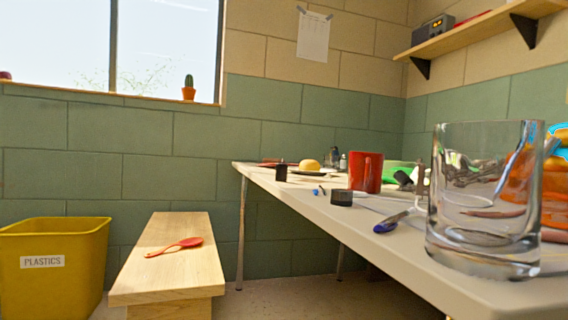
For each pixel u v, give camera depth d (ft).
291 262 5.827
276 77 5.450
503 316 0.525
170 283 2.388
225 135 5.242
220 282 2.465
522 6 3.617
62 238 3.742
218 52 5.542
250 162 5.419
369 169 1.867
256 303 4.756
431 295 0.676
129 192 4.828
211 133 5.164
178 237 3.577
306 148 5.741
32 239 3.656
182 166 5.056
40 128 4.393
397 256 0.799
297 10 5.478
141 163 4.852
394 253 0.814
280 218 5.684
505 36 4.317
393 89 6.264
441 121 5.403
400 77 6.297
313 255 5.966
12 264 3.634
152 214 4.963
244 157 5.377
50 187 4.486
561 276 0.708
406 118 6.353
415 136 6.056
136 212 4.884
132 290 2.236
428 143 5.694
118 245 4.837
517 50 4.142
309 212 1.457
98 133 4.628
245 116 5.326
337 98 5.867
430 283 0.680
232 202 5.371
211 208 5.262
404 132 6.397
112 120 4.674
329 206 1.446
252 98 5.341
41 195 4.459
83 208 4.642
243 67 5.250
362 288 5.525
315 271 6.009
